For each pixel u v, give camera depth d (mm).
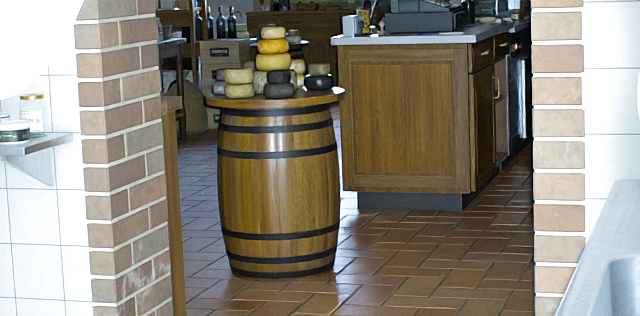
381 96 6673
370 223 6458
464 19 6977
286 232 5268
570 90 2909
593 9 2868
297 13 12262
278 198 5240
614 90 2881
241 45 10364
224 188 5355
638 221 1984
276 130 5218
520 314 4710
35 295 3412
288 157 5224
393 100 6657
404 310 4830
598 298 1566
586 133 2915
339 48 6705
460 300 4939
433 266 5503
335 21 12175
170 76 11116
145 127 3507
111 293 3341
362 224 6440
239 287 5272
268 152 5220
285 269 5316
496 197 7018
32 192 3366
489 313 4741
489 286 5131
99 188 3304
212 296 5143
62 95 3296
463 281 5226
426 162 6656
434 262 5574
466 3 7479
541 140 2950
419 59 6582
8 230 3406
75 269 3363
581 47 2887
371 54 6653
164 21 10444
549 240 2976
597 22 2869
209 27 10770
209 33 10777
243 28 11006
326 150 5325
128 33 3398
